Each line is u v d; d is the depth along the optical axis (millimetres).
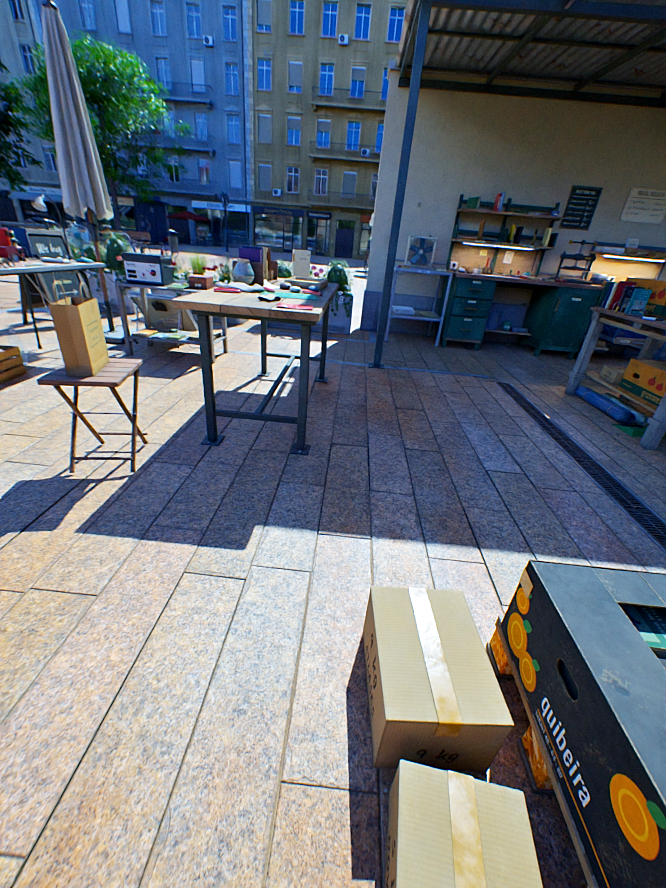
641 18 2519
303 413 1987
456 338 4694
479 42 3363
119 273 4818
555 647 765
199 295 1799
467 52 3623
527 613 890
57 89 2945
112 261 4829
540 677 805
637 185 4421
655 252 4536
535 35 2986
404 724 754
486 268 4727
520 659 898
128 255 3124
